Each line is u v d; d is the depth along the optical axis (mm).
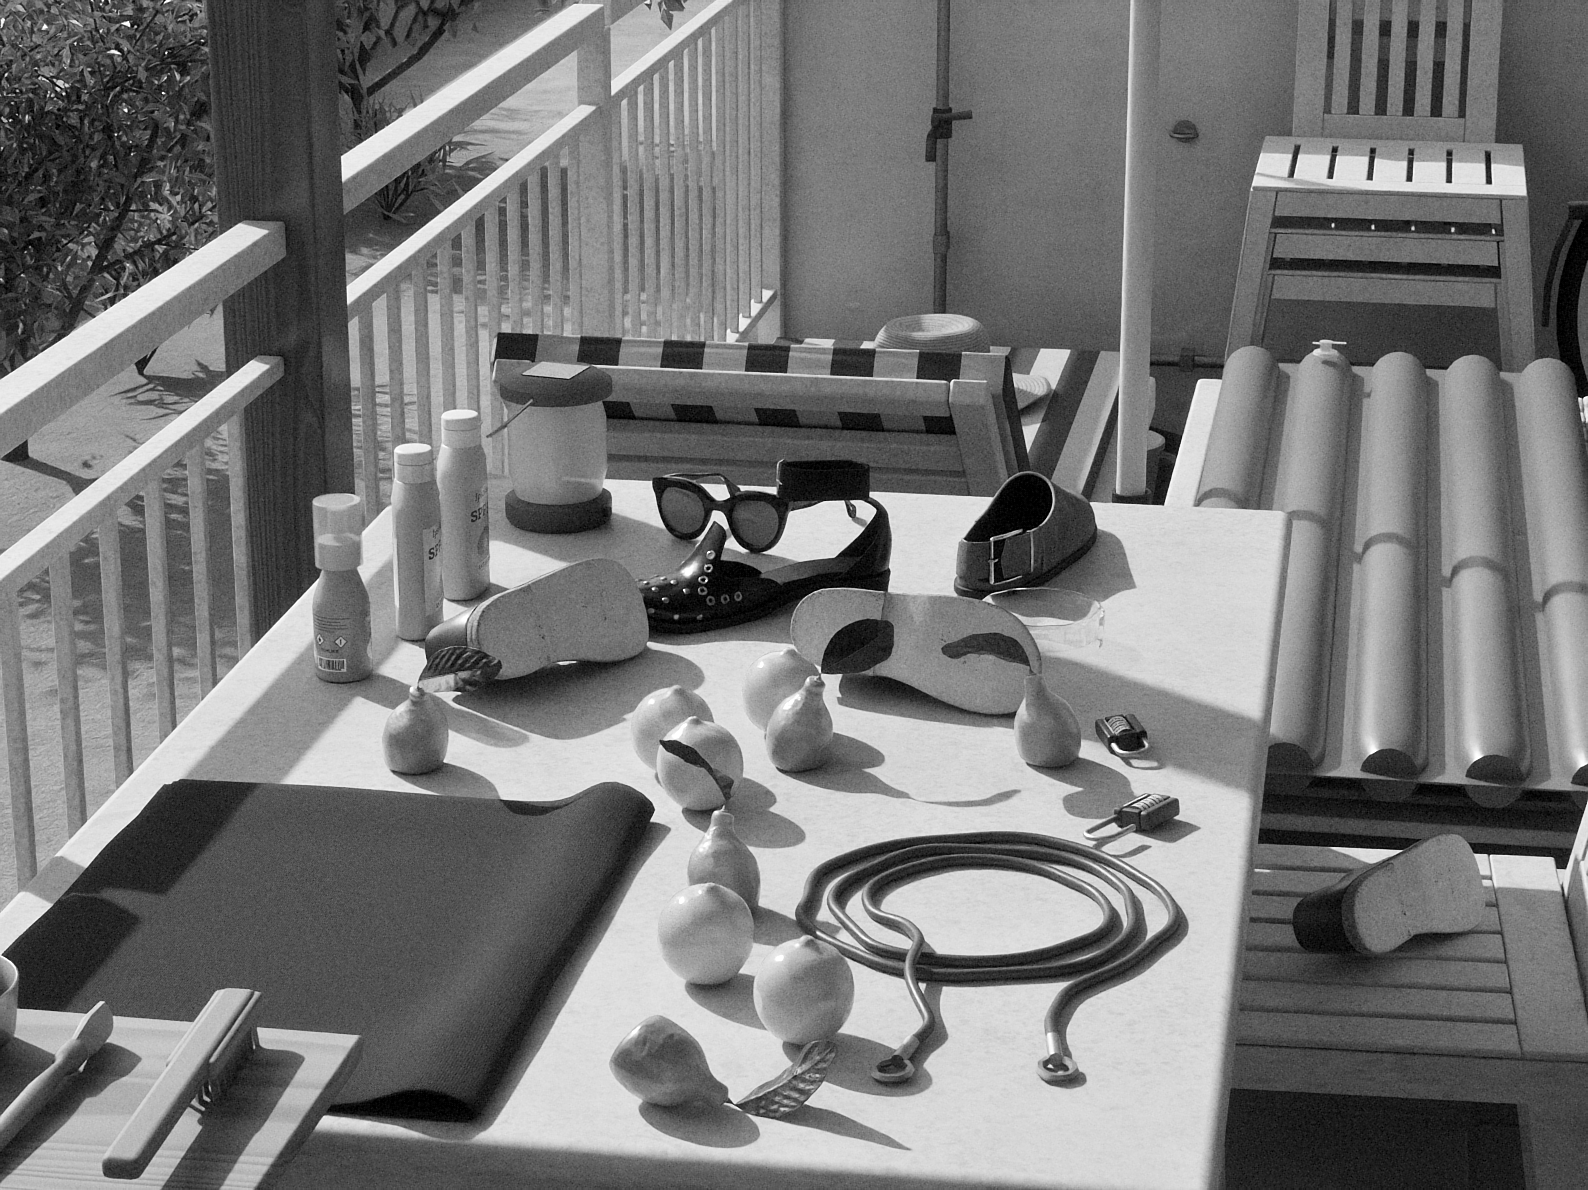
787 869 2483
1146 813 2539
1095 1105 2134
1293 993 2949
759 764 2678
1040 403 5016
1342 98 5806
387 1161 2105
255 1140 1928
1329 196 5429
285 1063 2019
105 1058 2026
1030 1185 2043
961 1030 2234
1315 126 5817
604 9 4742
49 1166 1899
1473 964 3004
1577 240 5657
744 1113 2124
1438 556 4305
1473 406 4828
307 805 2575
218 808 2571
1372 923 2964
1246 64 5927
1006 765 2676
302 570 3530
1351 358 6051
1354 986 2962
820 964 2186
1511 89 5863
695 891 2281
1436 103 5892
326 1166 2186
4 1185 1878
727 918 2269
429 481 2928
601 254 4807
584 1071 2178
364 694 2827
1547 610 4066
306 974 2300
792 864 2492
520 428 3219
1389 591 4062
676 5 8789
